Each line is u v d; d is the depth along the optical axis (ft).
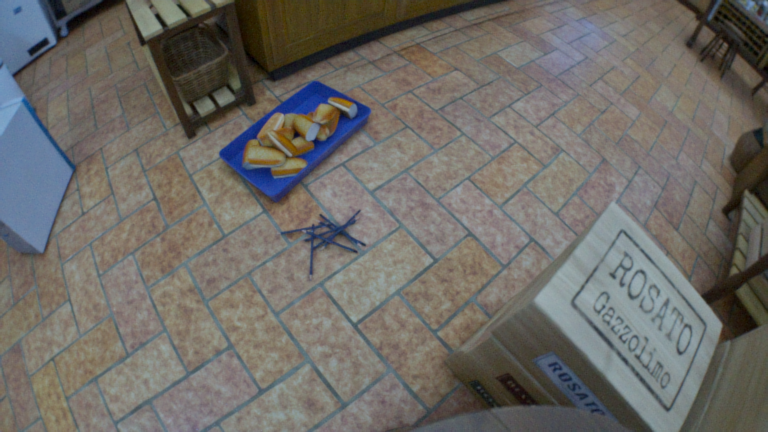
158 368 2.692
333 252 3.451
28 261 3.033
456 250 3.535
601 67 5.797
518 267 3.467
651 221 3.889
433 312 3.187
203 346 2.861
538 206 3.882
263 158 3.641
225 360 2.818
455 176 4.029
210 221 3.540
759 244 2.684
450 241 3.585
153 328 2.884
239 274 3.260
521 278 3.403
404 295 3.262
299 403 2.686
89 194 3.615
